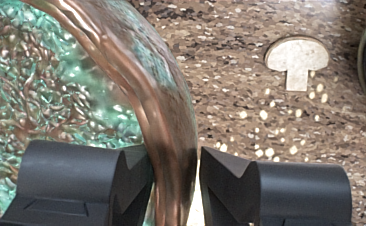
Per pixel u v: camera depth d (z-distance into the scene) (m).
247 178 0.130
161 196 0.164
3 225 0.105
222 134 0.450
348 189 0.120
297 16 0.406
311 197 0.119
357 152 0.455
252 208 0.126
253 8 0.405
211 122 0.445
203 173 0.185
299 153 0.456
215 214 0.167
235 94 0.435
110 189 0.117
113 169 0.119
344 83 0.428
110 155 0.121
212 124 0.446
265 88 0.432
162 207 0.165
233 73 0.427
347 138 0.449
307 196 0.119
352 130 0.446
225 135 0.450
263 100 0.436
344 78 0.427
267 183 0.119
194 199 0.466
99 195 0.117
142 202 0.169
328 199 0.119
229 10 0.406
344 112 0.439
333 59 0.420
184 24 0.411
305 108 0.438
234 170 0.149
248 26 0.411
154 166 0.163
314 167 0.124
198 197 0.464
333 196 0.119
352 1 0.400
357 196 0.474
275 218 0.117
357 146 0.452
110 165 0.119
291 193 0.119
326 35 0.412
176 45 0.418
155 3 0.405
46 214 0.110
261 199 0.118
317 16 0.406
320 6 0.402
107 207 0.116
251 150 0.456
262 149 0.455
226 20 0.409
